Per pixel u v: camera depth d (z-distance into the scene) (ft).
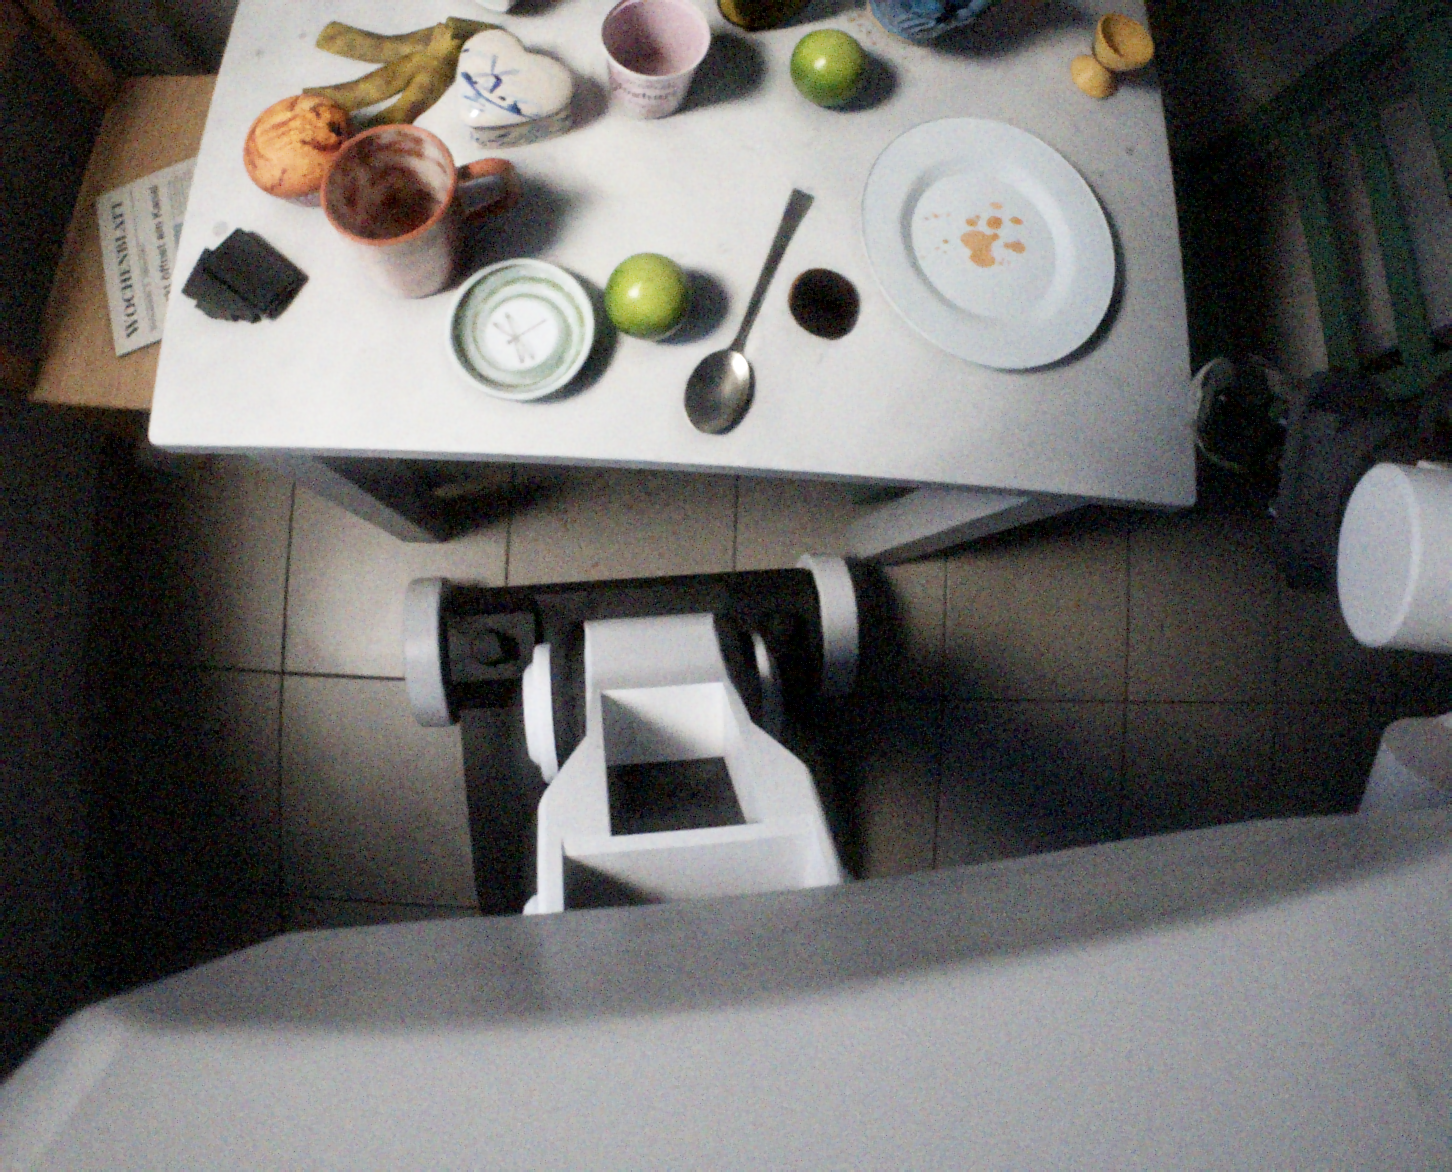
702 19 1.761
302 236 1.828
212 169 1.804
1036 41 2.091
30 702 3.304
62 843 3.529
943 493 3.176
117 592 3.991
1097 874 0.419
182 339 1.784
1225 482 4.795
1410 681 4.947
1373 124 2.298
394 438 1.840
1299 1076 0.192
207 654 4.045
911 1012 0.220
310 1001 0.251
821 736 4.418
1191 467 2.083
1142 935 0.241
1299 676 4.815
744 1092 0.201
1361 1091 0.185
